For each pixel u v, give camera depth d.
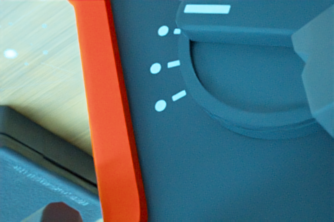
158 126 0.095
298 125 0.080
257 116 0.083
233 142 0.087
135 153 0.094
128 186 0.089
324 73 0.059
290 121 0.080
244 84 0.087
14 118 0.278
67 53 0.257
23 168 0.276
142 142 0.095
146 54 0.103
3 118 0.274
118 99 0.098
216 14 0.090
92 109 0.100
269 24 0.085
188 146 0.091
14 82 0.268
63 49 0.255
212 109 0.087
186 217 0.086
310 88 0.059
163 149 0.093
